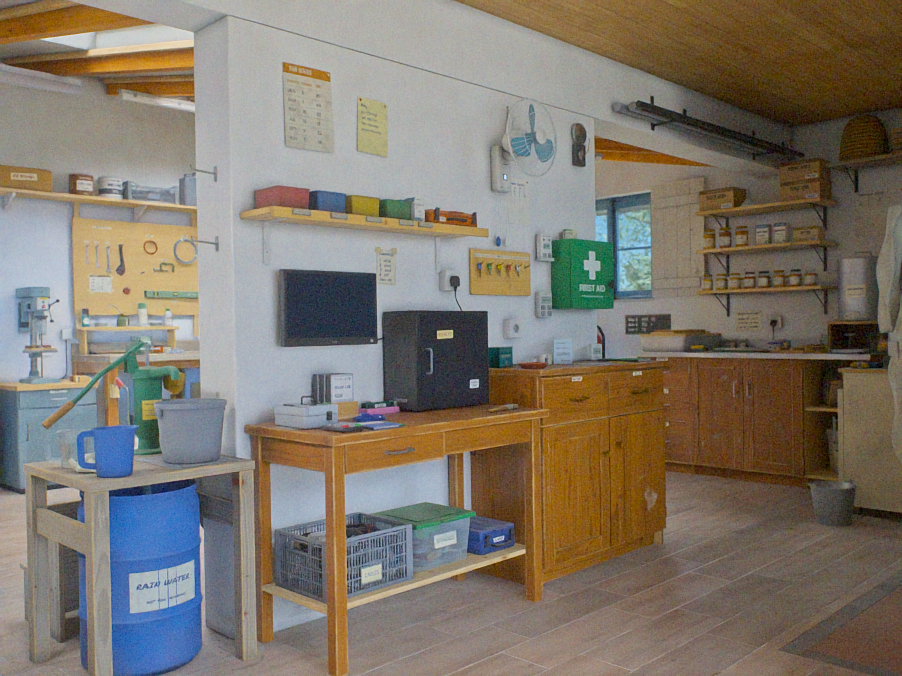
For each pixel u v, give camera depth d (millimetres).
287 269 2894
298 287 2922
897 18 3874
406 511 3114
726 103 5302
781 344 5661
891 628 2890
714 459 5733
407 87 3387
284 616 2970
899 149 5331
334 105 3128
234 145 2832
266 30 2921
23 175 5876
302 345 2936
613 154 6577
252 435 2855
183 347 6933
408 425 2754
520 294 3857
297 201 2813
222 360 2887
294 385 3001
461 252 3606
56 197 6100
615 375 3726
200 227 2974
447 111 3548
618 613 3084
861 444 4546
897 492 4424
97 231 6419
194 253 6987
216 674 2594
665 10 3729
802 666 2583
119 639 2541
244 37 2859
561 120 4102
